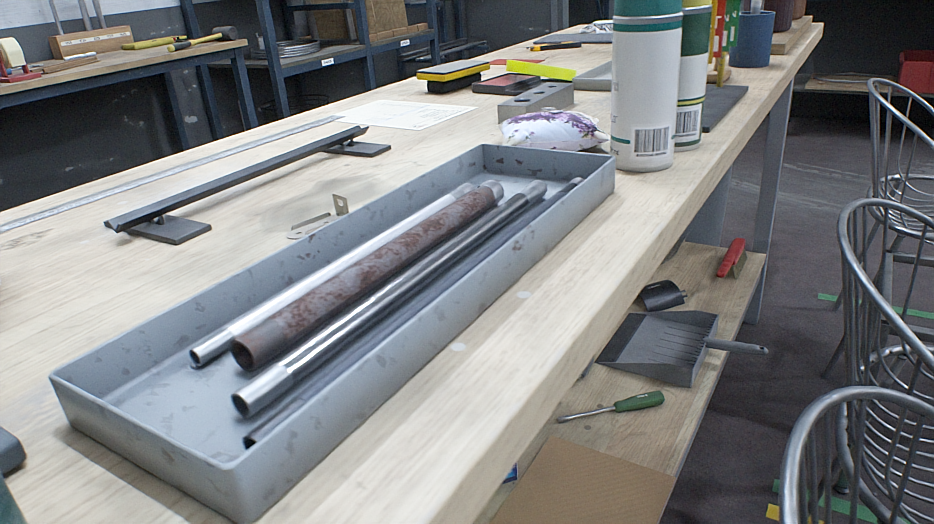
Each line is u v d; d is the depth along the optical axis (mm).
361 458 306
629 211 562
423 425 325
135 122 2922
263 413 339
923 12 3528
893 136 3584
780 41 1237
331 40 3491
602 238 515
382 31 3745
